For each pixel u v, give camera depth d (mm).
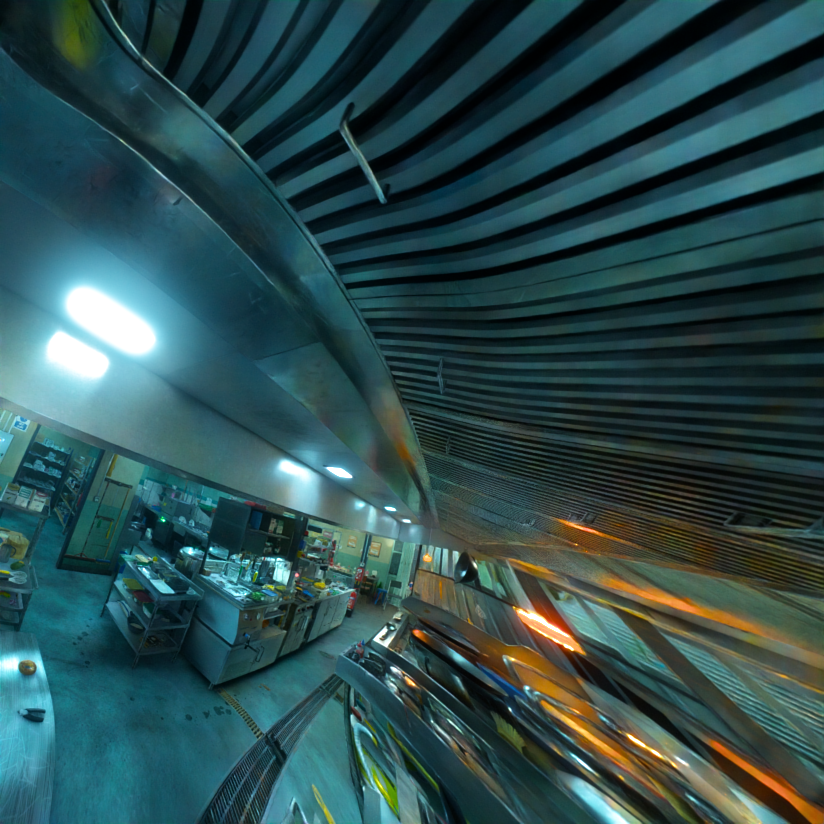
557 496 554
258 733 1379
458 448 637
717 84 132
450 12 125
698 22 138
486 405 385
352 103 158
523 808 1022
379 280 350
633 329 216
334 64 147
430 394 510
